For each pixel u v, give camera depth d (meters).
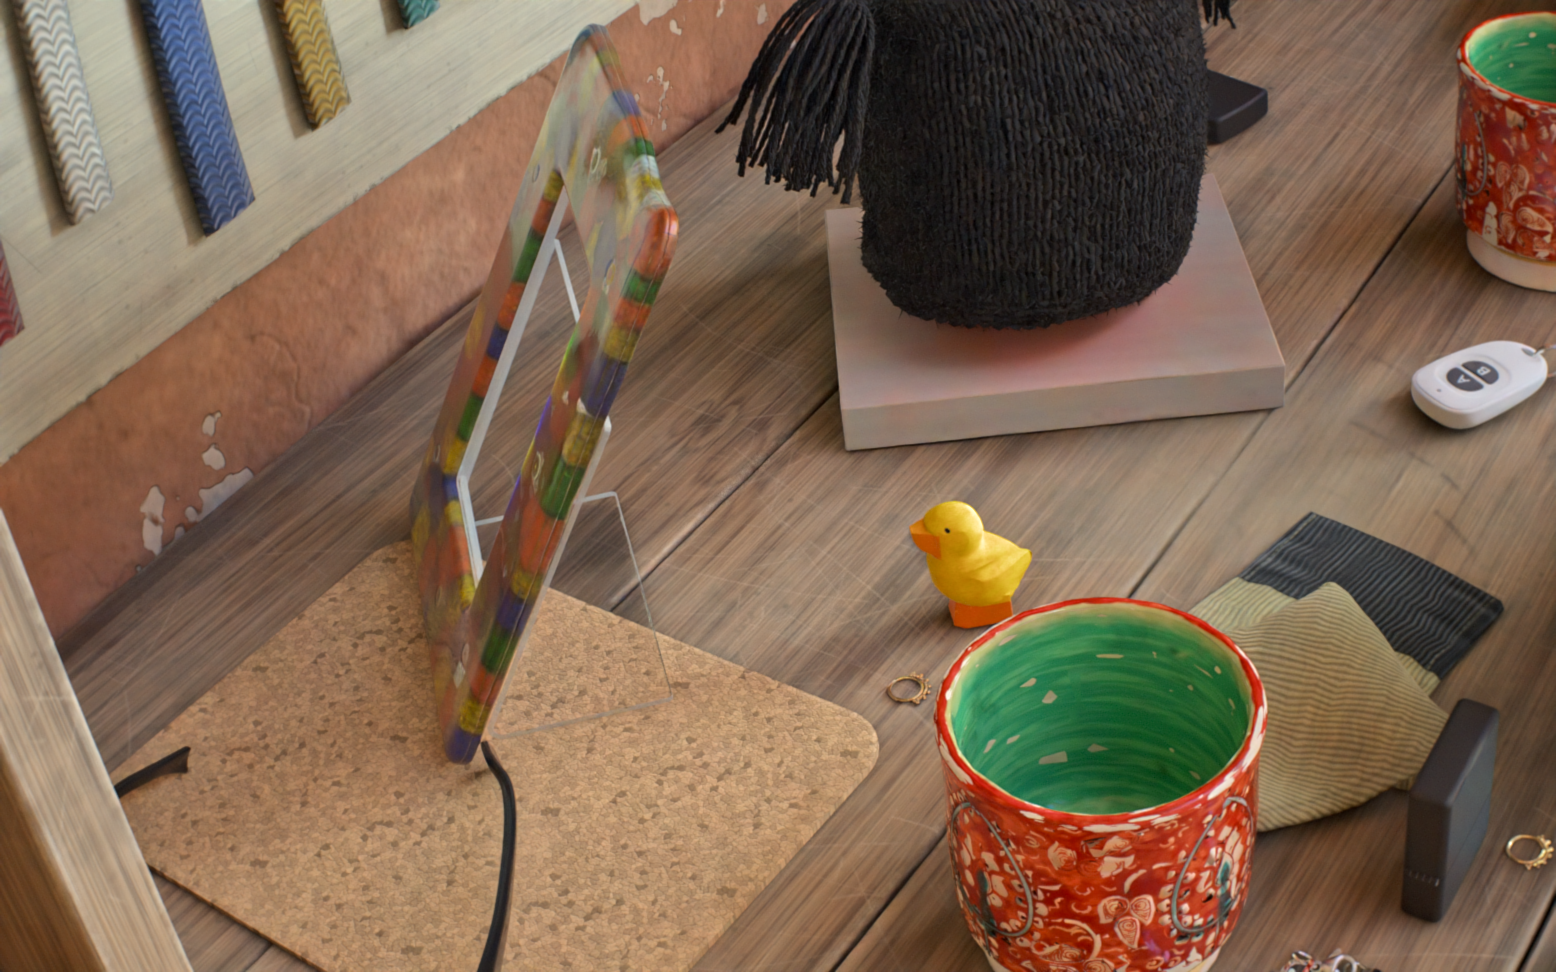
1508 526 0.735
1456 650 0.684
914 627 0.729
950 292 0.781
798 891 0.642
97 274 0.731
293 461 0.841
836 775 0.675
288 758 0.705
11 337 0.700
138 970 0.426
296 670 0.740
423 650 0.741
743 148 0.695
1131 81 0.756
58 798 0.396
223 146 0.757
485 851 0.664
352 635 0.751
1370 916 0.609
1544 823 0.627
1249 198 0.919
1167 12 0.781
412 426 0.850
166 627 0.769
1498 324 0.829
